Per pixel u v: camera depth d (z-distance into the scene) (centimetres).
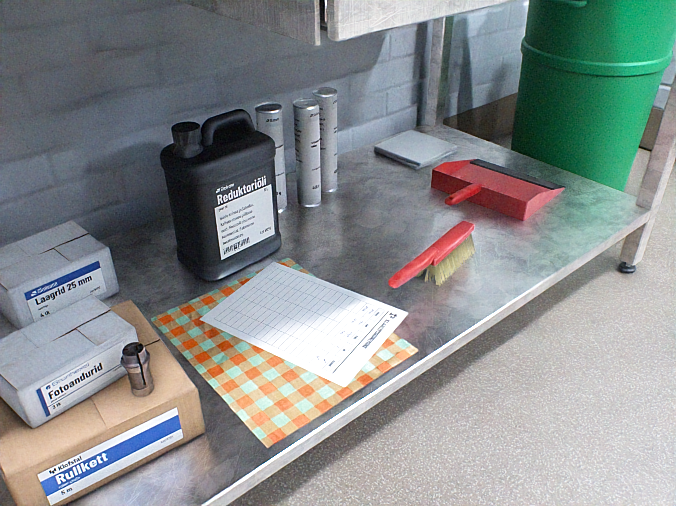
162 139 131.1
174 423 79.9
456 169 152.1
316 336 101.1
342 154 161.8
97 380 77.8
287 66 144.2
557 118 162.7
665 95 194.7
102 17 112.6
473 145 166.4
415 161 153.7
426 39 171.1
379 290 111.8
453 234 116.5
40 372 72.2
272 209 116.8
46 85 111.3
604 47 148.3
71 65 112.6
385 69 165.7
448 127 177.3
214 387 91.6
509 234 127.9
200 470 79.5
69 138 118.1
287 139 153.7
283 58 142.5
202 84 131.7
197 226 108.0
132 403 77.3
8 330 102.9
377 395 91.6
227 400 89.5
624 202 139.3
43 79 110.5
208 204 105.4
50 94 112.4
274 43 139.1
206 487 77.4
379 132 174.8
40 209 120.3
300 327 103.0
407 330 102.5
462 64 186.1
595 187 145.5
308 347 98.8
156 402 77.5
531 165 155.8
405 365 95.6
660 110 197.6
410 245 124.5
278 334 101.5
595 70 151.2
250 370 94.6
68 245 106.7
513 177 149.1
